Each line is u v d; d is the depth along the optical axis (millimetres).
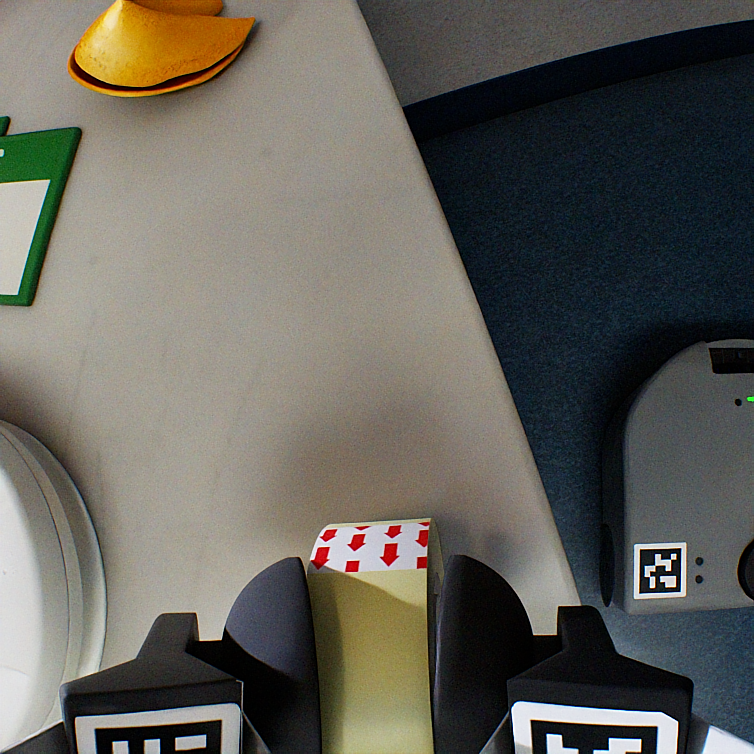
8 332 173
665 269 879
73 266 174
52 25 204
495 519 140
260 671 80
